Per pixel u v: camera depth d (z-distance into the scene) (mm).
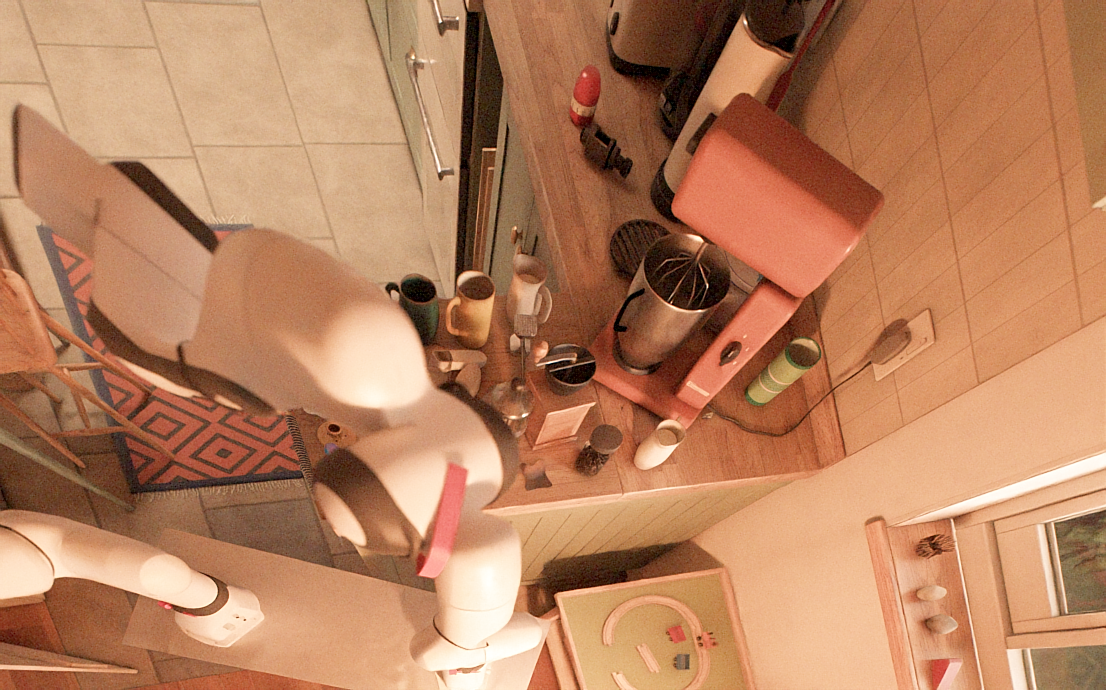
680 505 972
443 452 271
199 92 1436
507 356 755
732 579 1208
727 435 827
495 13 725
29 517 458
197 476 1497
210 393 317
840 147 681
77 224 299
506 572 341
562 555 1242
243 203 1475
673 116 739
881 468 771
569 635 1165
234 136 1459
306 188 1502
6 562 392
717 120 450
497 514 793
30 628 1450
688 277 659
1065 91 479
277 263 208
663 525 1113
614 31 717
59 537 466
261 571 858
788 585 1036
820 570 945
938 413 673
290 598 869
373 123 1523
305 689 1599
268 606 864
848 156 675
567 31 738
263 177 1480
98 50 1386
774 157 457
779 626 1100
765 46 578
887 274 674
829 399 807
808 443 855
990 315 584
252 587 857
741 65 599
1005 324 573
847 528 861
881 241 669
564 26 737
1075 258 506
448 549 312
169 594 545
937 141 581
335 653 889
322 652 885
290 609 870
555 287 848
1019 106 511
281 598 867
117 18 1389
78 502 1451
